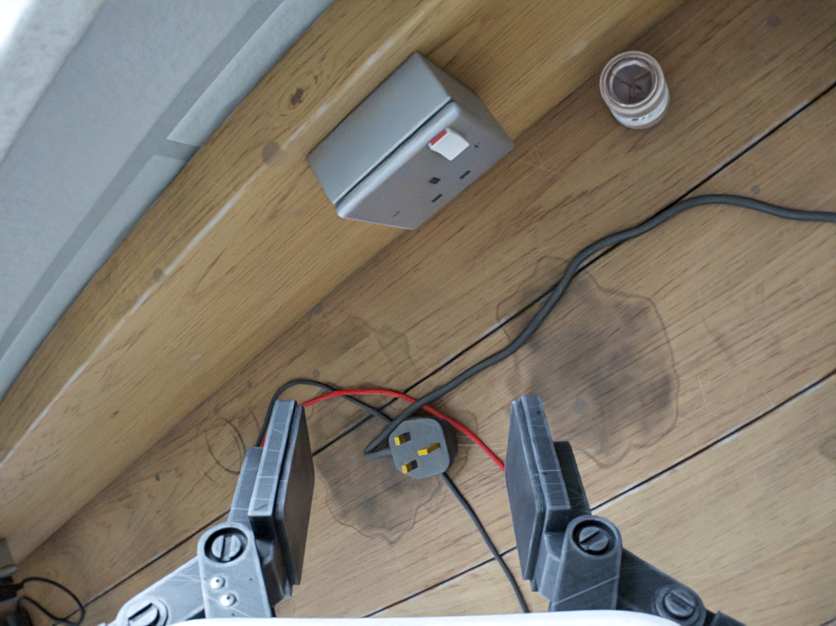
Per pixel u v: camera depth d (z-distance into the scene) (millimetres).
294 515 141
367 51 286
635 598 115
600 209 432
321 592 562
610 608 108
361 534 537
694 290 403
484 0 287
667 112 407
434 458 466
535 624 92
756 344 385
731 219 390
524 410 153
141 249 367
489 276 474
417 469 473
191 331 451
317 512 559
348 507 543
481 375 479
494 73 355
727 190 391
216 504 623
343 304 538
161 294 375
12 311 381
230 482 611
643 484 425
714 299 397
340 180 317
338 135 317
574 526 125
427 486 505
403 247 508
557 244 448
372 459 529
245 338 526
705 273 400
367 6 285
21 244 330
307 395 560
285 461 140
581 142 436
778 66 370
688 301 405
